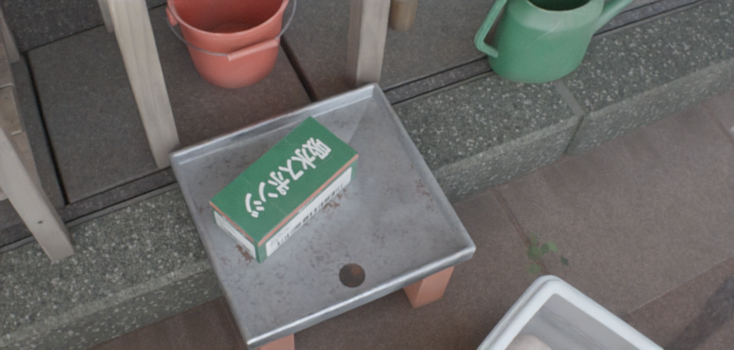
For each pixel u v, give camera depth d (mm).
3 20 1369
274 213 1193
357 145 1361
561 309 1347
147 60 1114
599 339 1336
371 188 1319
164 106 1223
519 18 1383
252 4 1494
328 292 1217
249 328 1178
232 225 1199
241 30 1533
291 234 1258
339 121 1385
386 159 1350
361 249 1259
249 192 1209
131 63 1103
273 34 1377
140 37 1067
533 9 1370
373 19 1280
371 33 1311
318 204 1268
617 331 1252
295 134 1270
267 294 1209
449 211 1274
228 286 1183
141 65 1117
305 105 1367
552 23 1374
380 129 1382
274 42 1337
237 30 1533
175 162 1289
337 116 1390
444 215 1294
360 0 1246
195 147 1308
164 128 1272
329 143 1265
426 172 1309
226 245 1248
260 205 1199
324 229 1274
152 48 1098
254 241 1170
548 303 1361
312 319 1172
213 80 1449
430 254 1262
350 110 1399
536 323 1410
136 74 1128
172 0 1338
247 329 1150
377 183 1324
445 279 1342
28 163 1150
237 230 1197
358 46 1339
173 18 1320
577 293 1283
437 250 1266
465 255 1245
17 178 1030
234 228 1202
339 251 1255
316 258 1246
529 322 1408
